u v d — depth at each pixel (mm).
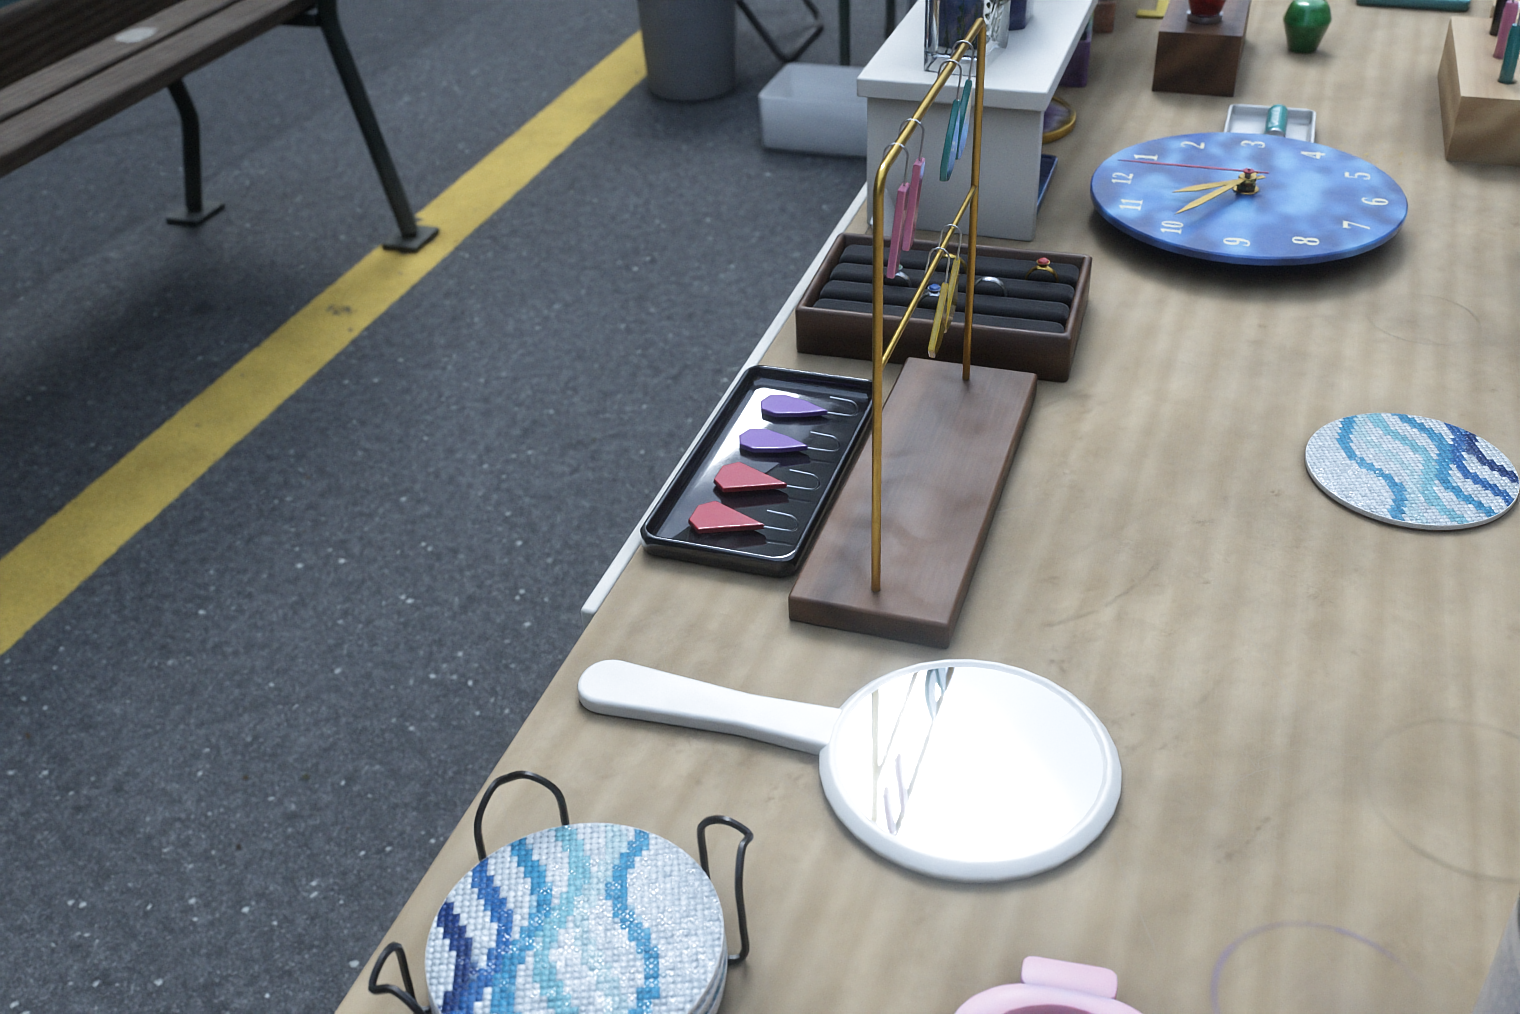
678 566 664
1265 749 557
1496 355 784
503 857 496
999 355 780
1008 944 490
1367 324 817
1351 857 514
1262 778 545
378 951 498
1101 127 1065
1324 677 588
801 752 566
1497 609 617
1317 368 781
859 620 616
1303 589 633
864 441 741
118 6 2021
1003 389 750
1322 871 509
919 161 560
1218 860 515
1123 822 531
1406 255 882
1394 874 507
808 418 755
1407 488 683
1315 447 713
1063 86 1135
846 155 2925
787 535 674
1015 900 504
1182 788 543
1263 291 853
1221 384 772
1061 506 689
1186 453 721
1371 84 1113
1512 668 588
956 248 856
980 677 586
